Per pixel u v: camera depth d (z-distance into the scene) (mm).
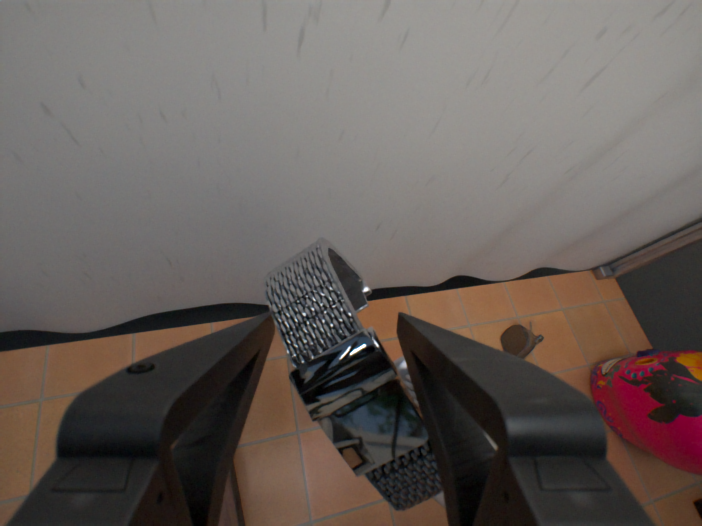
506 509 67
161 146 191
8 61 136
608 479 64
